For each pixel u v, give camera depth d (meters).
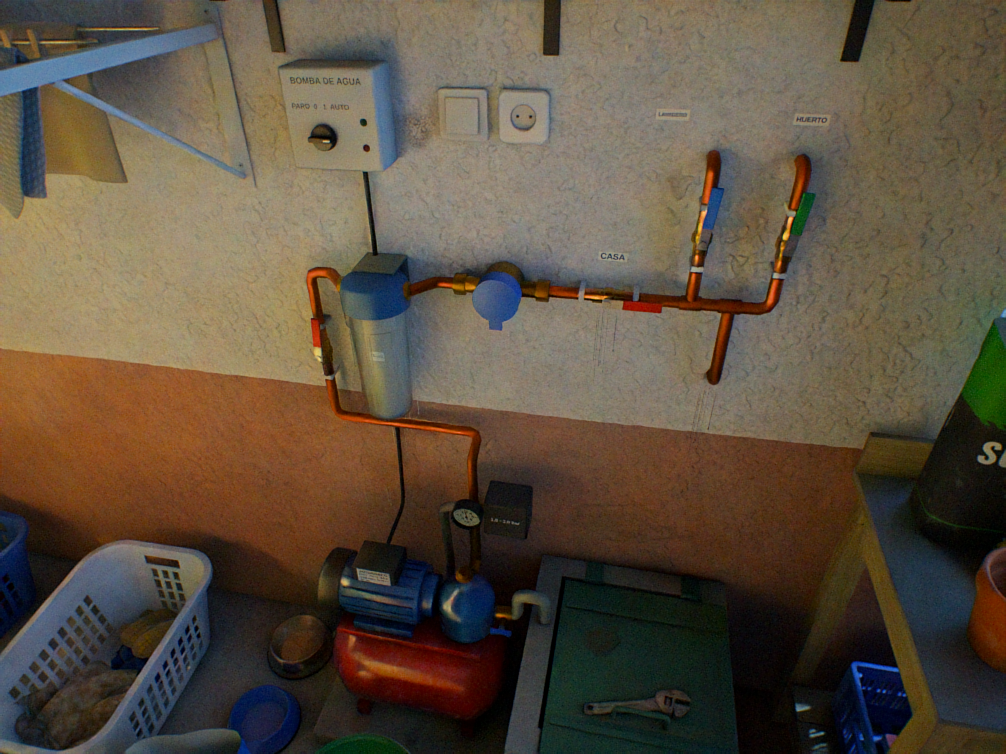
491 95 1.037
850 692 1.415
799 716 1.491
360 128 1.037
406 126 1.095
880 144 0.955
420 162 1.125
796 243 0.999
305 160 1.088
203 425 1.627
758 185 1.025
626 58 0.966
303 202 1.217
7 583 1.875
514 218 1.145
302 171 1.182
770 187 1.023
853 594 1.471
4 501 2.036
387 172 1.148
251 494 1.740
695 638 1.398
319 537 1.781
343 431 1.532
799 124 0.964
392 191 1.166
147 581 1.899
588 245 1.143
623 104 1.002
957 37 0.863
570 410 1.353
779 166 1.003
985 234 0.992
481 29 0.986
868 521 1.164
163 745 1.323
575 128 1.038
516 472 1.485
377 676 1.502
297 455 1.613
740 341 1.183
